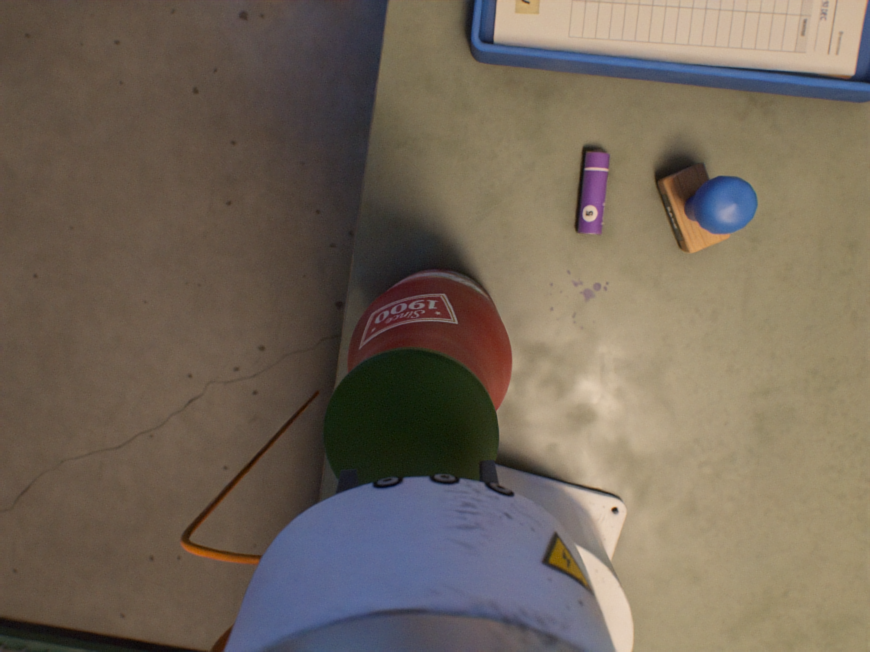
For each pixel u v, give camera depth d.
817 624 0.413
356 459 0.185
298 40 1.224
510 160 0.374
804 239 0.376
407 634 0.076
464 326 0.240
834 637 0.414
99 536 1.399
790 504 0.401
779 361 0.387
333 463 0.187
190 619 1.423
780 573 0.409
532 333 0.390
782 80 0.334
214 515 1.383
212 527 1.387
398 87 0.370
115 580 1.414
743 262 0.379
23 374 1.346
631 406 0.395
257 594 0.115
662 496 0.403
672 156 0.371
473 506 0.123
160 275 1.304
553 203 0.377
